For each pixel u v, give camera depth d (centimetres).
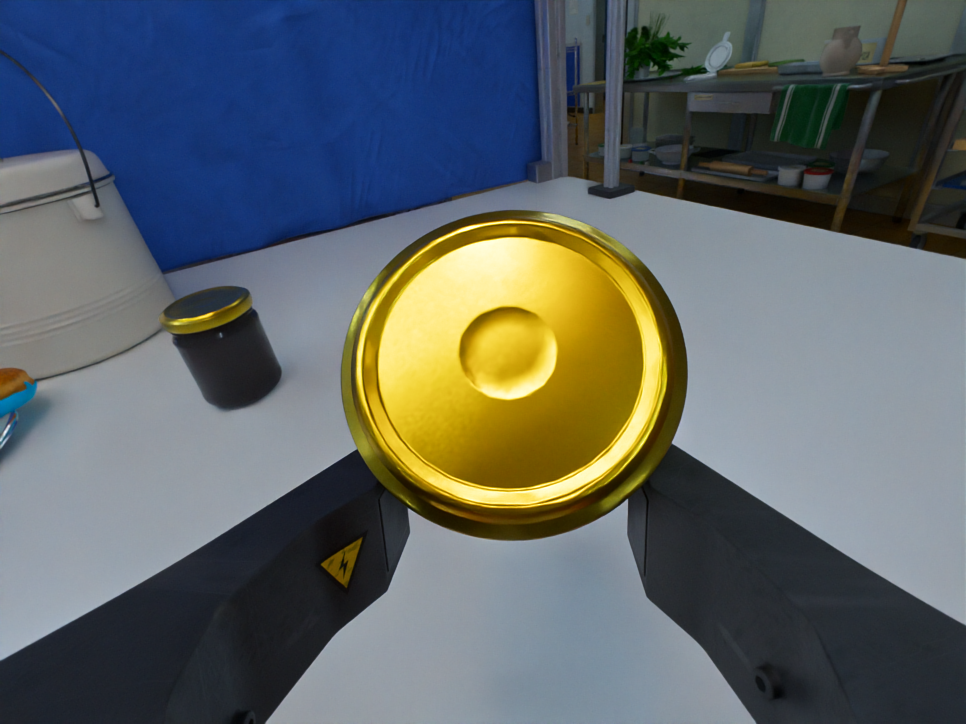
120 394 44.2
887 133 236.6
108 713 5.0
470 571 24.9
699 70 264.3
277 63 70.4
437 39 80.5
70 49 59.3
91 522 30.9
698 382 36.1
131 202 68.6
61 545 29.5
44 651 5.9
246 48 68.7
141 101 65.1
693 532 8.0
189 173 71.2
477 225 9.9
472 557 25.6
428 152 87.4
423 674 20.9
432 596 23.9
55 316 46.0
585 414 8.4
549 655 21.0
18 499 33.5
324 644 8.7
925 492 25.8
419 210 88.6
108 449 37.3
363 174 84.9
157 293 54.8
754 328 41.6
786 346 38.8
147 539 29.1
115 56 61.9
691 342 40.8
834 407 32.2
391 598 24.1
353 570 9.1
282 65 70.7
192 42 64.9
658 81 267.5
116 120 64.4
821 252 53.3
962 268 46.5
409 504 8.3
